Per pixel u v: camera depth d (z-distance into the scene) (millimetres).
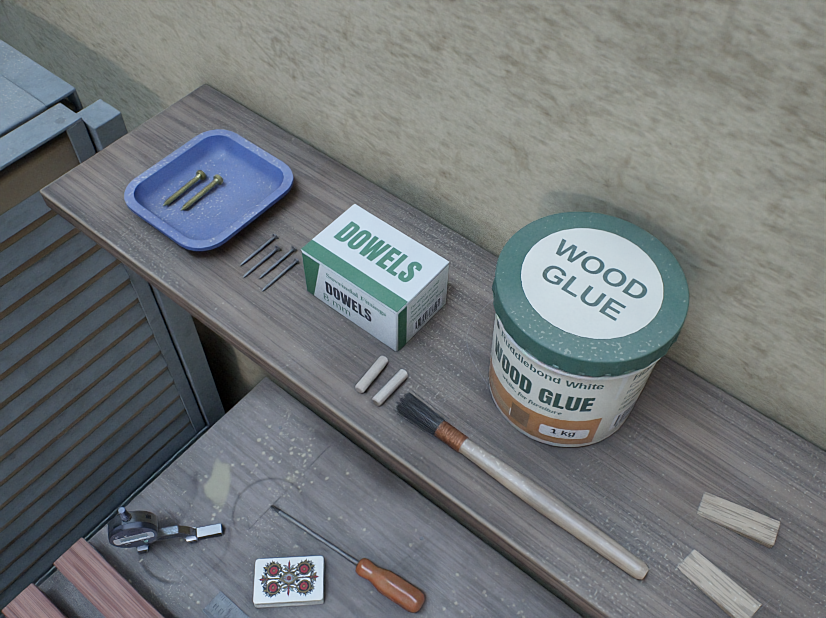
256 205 685
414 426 583
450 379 607
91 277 950
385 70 625
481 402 595
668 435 581
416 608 1009
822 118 423
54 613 979
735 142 466
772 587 517
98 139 842
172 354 1158
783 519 544
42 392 987
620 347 478
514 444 575
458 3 535
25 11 992
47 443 1049
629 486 557
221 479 1135
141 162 743
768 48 418
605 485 557
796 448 576
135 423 1178
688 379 610
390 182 718
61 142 828
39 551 1151
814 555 530
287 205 713
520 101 555
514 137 581
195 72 817
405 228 698
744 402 602
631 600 510
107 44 905
